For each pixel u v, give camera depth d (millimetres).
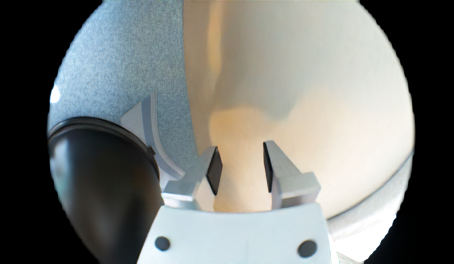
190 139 139
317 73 72
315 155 104
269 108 123
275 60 92
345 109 66
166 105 96
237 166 228
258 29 85
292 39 71
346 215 77
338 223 81
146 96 79
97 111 51
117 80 55
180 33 69
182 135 127
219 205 562
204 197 59
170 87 90
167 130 110
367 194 62
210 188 72
